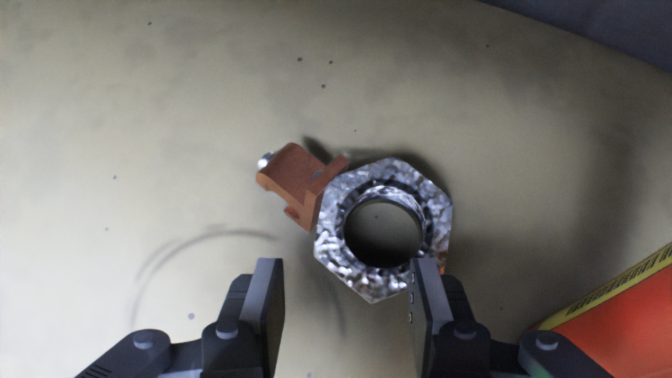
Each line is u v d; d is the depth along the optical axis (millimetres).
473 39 290
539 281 231
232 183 242
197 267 224
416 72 276
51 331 205
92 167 240
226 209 236
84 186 236
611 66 292
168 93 260
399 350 214
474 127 264
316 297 222
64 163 240
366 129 259
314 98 264
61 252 221
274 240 231
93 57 268
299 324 216
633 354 126
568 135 267
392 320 220
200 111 257
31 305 209
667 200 254
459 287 149
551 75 284
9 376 194
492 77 279
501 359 117
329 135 256
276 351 146
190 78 265
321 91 267
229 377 98
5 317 205
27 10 282
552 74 284
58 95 256
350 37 283
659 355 115
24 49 269
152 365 109
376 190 205
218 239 230
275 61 273
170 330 211
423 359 130
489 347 113
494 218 243
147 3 287
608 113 276
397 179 200
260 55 274
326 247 195
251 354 113
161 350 113
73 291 214
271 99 263
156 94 260
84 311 211
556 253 237
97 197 234
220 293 220
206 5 288
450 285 151
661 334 114
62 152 242
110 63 267
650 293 123
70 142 245
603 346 141
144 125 252
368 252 232
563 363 106
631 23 288
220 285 221
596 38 309
